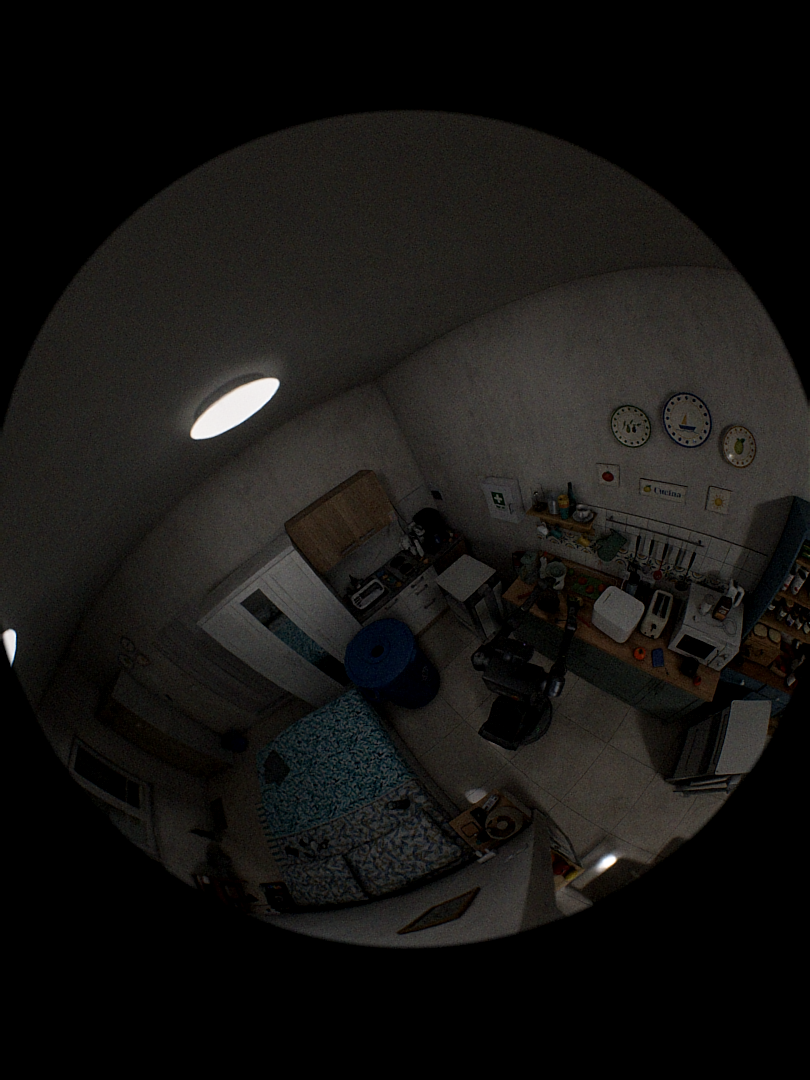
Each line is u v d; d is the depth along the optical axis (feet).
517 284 2.037
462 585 6.957
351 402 7.583
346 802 3.474
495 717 3.738
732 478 1.424
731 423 1.109
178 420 1.563
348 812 3.191
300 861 1.692
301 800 3.558
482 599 6.395
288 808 3.306
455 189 0.364
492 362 4.243
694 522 2.408
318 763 4.596
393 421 8.571
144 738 3.359
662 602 3.033
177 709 5.689
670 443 2.297
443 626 9.363
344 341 2.494
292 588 6.333
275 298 0.941
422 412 7.201
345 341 2.512
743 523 1.391
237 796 4.432
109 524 1.781
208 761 5.124
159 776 2.788
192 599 6.033
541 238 0.837
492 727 3.753
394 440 8.788
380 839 2.268
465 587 6.842
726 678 1.304
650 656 2.856
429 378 5.961
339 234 0.600
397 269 1.193
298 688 7.046
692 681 1.829
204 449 3.148
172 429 1.610
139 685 4.535
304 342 1.909
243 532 6.720
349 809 3.275
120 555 3.643
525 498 6.085
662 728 2.544
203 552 6.075
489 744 4.985
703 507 2.142
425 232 0.764
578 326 2.426
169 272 0.247
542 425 4.354
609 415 3.036
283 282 0.822
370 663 6.001
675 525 2.815
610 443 3.327
